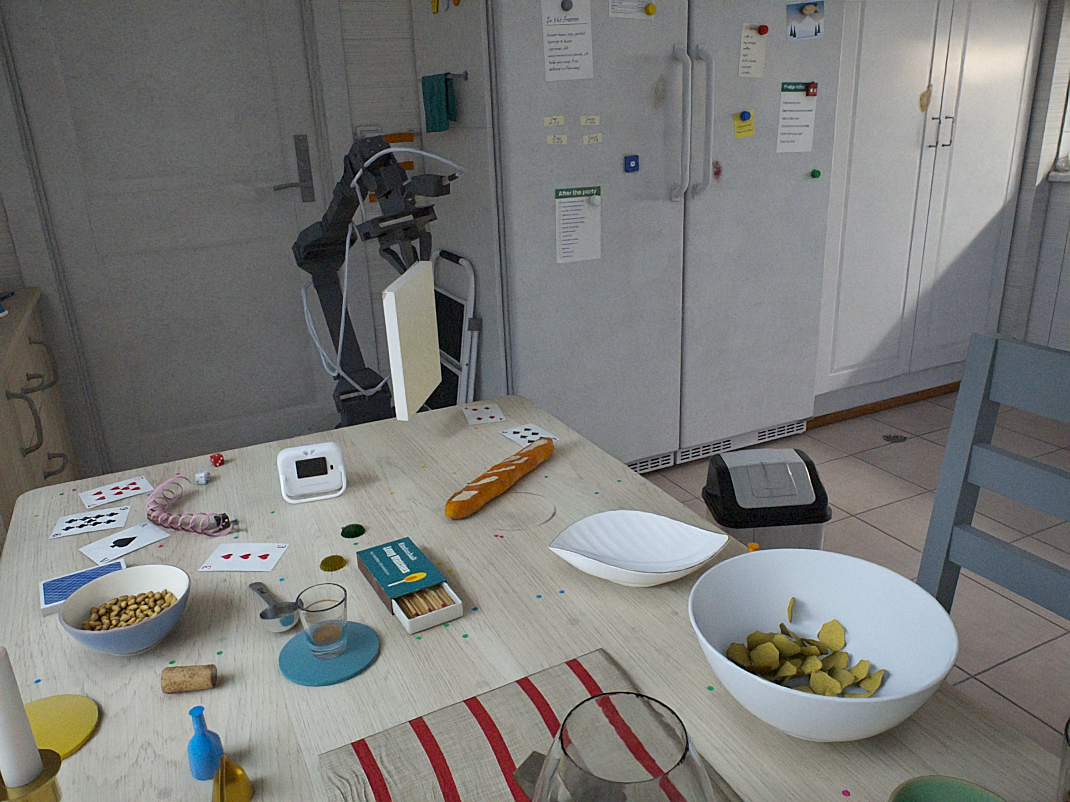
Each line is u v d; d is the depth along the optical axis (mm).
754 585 766
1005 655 1874
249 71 2545
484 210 2376
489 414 1390
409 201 1250
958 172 3069
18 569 971
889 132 2863
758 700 616
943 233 3129
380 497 1112
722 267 2648
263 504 1107
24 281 2369
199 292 2668
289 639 819
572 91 2249
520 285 2351
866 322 3087
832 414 3215
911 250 3080
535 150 2252
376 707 720
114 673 780
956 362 3462
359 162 1242
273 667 779
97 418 2614
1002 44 2977
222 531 1039
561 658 773
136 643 779
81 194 2442
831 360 3069
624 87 2313
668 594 866
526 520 1033
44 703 736
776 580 770
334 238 1469
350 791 627
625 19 2255
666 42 2330
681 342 2683
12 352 1746
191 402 2757
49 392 2240
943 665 634
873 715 586
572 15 2186
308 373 2908
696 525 1003
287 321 2818
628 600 858
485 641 803
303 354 2879
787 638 716
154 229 2555
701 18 2356
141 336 2631
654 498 1075
